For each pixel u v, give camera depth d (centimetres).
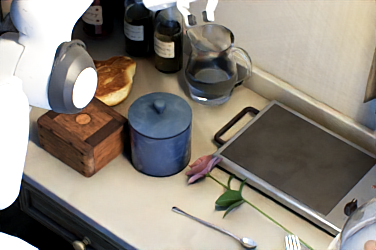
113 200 225.5
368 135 231.2
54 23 175.4
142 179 229.6
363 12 216.8
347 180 225.0
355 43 223.1
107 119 230.3
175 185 228.5
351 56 226.0
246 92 248.2
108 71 245.4
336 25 223.8
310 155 229.8
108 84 241.5
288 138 233.2
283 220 222.1
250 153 230.1
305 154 230.0
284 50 238.5
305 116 241.2
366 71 225.6
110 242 224.6
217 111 243.9
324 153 230.2
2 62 178.5
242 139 232.9
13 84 176.0
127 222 221.5
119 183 228.8
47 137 231.1
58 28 176.4
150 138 221.8
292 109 242.7
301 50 234.9
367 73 225.7
